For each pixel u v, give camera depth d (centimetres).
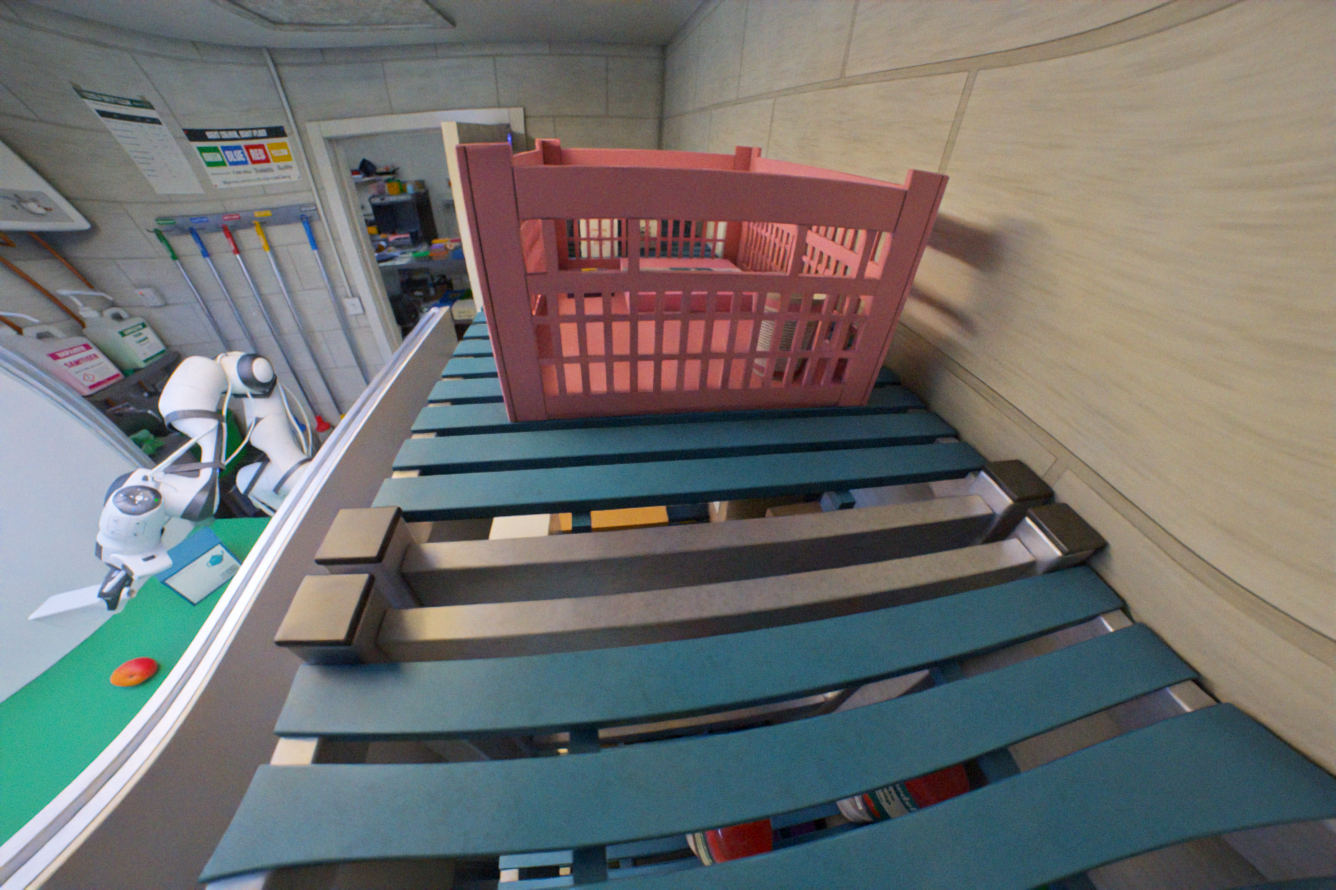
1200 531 16.9
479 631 18.4
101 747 78.8
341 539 19.2
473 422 30.5
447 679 16.2
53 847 22.6
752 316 27.9
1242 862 16.3
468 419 30.7
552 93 148.1
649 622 19.4
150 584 110.9
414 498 24.2
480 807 12.7
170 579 99.8
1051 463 25.0
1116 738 14.5
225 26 103.8
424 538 26.4
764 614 20.4
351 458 58.1
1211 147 15.8
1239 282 15.3
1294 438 14.2
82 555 97.0
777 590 21.0
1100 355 21.3
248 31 106.7
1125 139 18.5
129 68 119.3
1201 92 16.0
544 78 144.2
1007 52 23.9
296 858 10.8
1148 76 17.4
